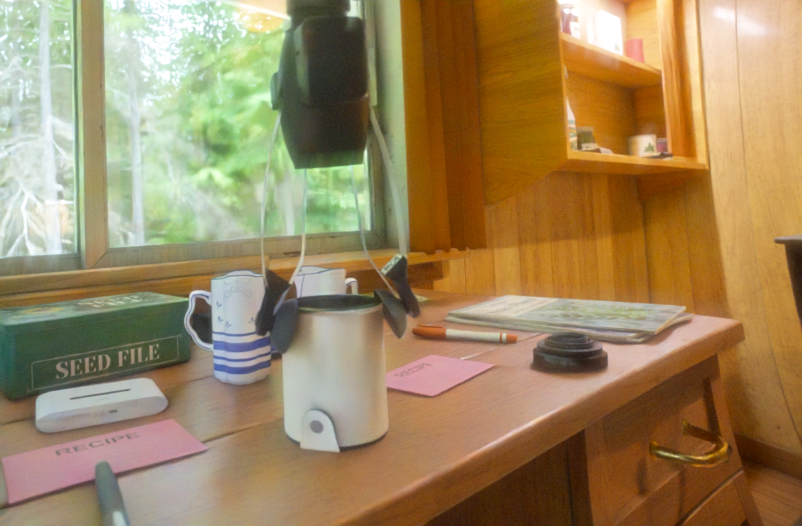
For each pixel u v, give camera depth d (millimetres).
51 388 552
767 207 1933
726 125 2013
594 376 533
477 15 1542
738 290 1990
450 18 1314
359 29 343
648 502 593
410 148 1234
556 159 1365
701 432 655
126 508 320
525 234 1647
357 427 391
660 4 1947
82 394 493
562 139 1354
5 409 506
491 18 1508
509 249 1587
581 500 526
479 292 1482
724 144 2017
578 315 765
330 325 393
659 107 2141
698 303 2078
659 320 706
